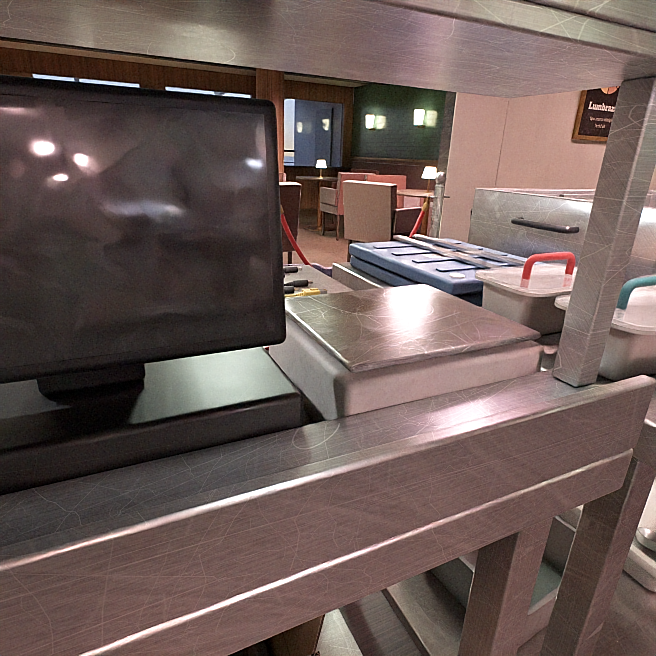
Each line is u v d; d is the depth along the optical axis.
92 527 0.184
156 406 0.268
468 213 2.899
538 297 0.538
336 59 0.272
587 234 0.334
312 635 0.549
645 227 0.681
